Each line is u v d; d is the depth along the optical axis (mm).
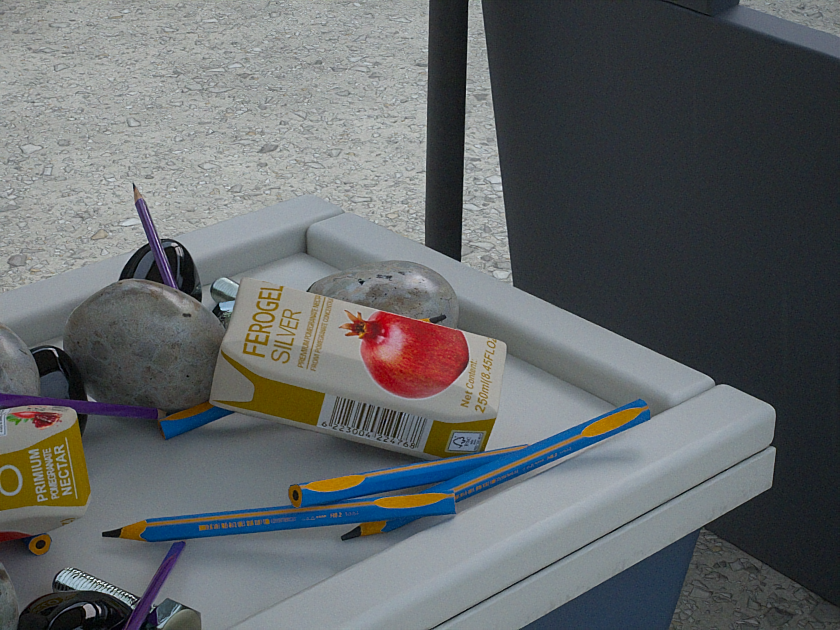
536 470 705
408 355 687
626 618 725
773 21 887
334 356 679
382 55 1843
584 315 1087
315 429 694
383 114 1692
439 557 626
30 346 789
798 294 931
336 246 861
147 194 1516
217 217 1476
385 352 685
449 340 697
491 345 704
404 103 1719
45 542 647
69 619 557
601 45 972
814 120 871
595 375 755
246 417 737
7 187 1524
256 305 691
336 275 778
